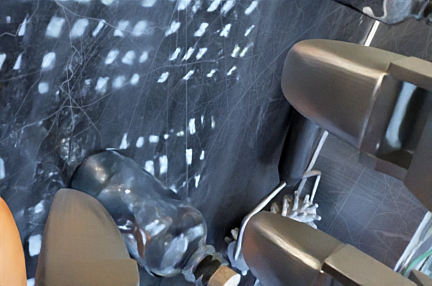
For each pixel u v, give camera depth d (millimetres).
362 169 542
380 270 143
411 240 522
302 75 135
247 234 163
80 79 246
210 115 356
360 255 147
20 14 204
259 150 449
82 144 270
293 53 139
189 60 305
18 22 205
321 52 132
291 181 476
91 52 243
